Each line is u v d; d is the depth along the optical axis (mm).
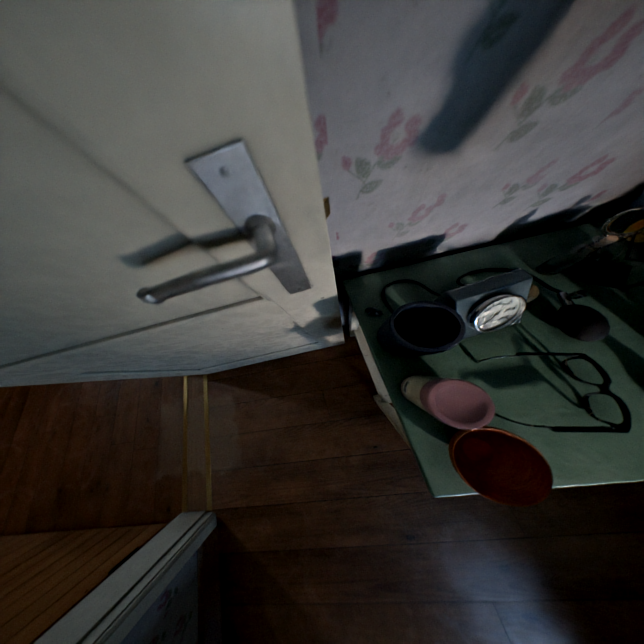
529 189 299
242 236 171
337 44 134
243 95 88
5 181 110
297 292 302
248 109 93
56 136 97
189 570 777
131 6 64
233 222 151
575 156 255
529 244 407
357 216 293
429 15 129
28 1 60
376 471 894
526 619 663
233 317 358
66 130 88
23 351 343
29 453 1296
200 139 100
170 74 79
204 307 321
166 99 85
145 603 615
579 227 399
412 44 139
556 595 669
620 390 294
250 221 149
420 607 718
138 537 905
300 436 1011
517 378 325
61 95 78
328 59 140
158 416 1211
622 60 168
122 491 1085
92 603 604
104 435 1236
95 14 64
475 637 669
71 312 254
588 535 703
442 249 434
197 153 106
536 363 328
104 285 215
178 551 762
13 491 1217
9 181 111
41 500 1159
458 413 222
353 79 152
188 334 399
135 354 462
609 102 199
